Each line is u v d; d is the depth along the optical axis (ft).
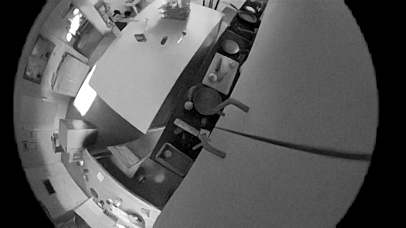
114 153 3.269
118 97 3.601
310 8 0.165
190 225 0.347
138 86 3.651
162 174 5.740
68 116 5.993
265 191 0.188
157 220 0.959
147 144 5.935
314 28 0.173
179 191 1.014
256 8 3.858
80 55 5.462
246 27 3.604
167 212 0.848
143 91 3.631
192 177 0.911
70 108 6.083
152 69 3.725
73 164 5.463
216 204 0.330
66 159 5.455
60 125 3.181
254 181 0.250
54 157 4.292
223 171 0.470
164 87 3.651
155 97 3.610
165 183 5.671
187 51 3.814
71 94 5.487
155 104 3.584
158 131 6.030
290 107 0.261
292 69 0.306
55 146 4.215
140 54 3.801
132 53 3.811
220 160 0.585
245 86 0.884
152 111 3.557
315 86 0.174
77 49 6.849
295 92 0.258
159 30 3.944
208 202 0.390
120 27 6.296
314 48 0.186
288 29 0.398
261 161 0.277
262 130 0.363
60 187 2.801
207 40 5.901
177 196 0.948
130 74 3.703
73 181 5.071
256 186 0.229
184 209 0.556
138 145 5.917
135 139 5.649
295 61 0.295
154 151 3.066
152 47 3.836
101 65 3.765
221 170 0.496
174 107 6.190
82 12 3.105
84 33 7.137
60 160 5.227
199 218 0.343
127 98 3.599
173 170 2.818
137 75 3.698
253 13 3.779
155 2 4.239
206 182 0.565
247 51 3.469
